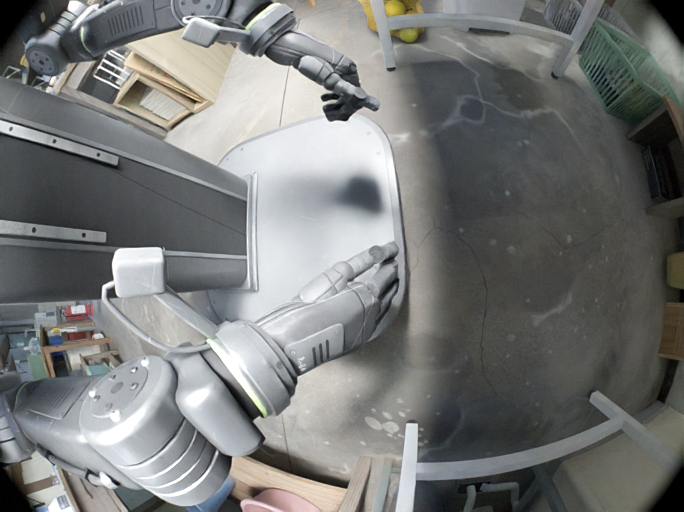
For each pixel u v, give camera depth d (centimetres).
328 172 37.6
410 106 57.9
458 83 53.1
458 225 53.5
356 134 36.4
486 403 47.6
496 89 49.2
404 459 37.6
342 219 36.5
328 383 61.9
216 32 8.6
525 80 45.2
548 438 37.7
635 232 31.3
